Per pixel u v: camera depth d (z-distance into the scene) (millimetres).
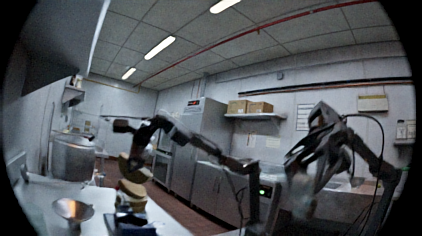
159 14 2372
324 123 322
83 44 393
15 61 322
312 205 260
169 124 520
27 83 463
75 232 335
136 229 412
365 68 1840
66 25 288
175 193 3613
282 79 3022
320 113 356
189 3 2080
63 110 2012
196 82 5148
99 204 592
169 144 4265
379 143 1558
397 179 265
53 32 309
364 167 1665
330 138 256
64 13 241
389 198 283
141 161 497
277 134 2902
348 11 1427
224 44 3068
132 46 3509
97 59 4347
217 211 2507
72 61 525
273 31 2390
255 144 3207
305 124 2539
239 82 3842
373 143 1634
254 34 2587
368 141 1701
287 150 2693
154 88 6897
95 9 248
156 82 6049
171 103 6073
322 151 242
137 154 495
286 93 2914
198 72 4637
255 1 1850
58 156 924
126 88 6444
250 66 3681
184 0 2024
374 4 1065
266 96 3233
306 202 271
